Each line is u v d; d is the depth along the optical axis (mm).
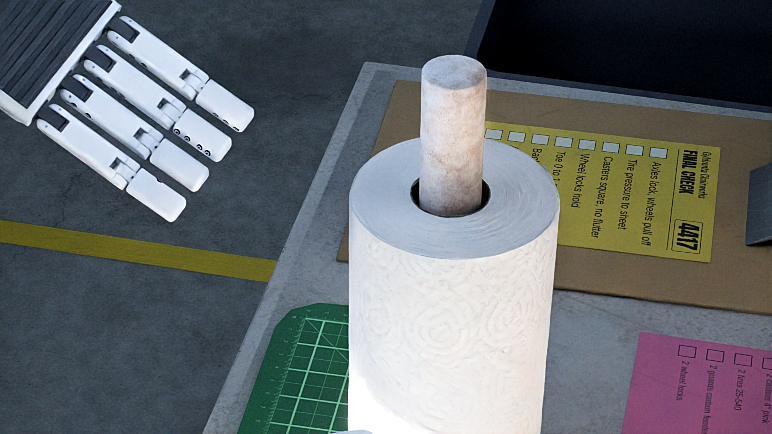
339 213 1365
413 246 942
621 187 1385
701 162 1410
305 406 1201
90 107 983
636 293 1290
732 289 1294
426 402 994
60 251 2770
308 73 3146
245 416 1194
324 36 3237
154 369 2569
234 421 1194
